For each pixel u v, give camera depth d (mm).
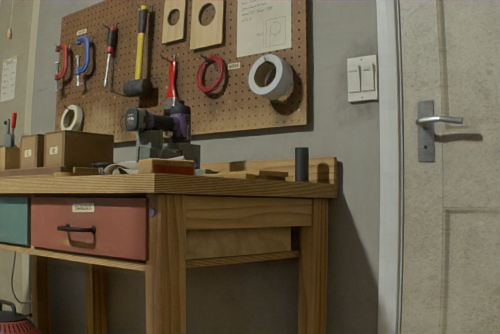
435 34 1450
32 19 2726
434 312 1421
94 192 1234
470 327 1362
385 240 1501
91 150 1562
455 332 1389
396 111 1501
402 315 1475
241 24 1818
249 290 1788
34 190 1391
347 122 1603
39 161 1587
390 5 1517
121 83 2173
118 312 2173
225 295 1846
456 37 1420
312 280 1541
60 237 1358
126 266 1216
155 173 1119
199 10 1917
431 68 1455
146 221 1170
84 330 2309
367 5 1574
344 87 1613
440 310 1412
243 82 1803
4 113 2859
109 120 2207
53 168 1481
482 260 1355
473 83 1388
